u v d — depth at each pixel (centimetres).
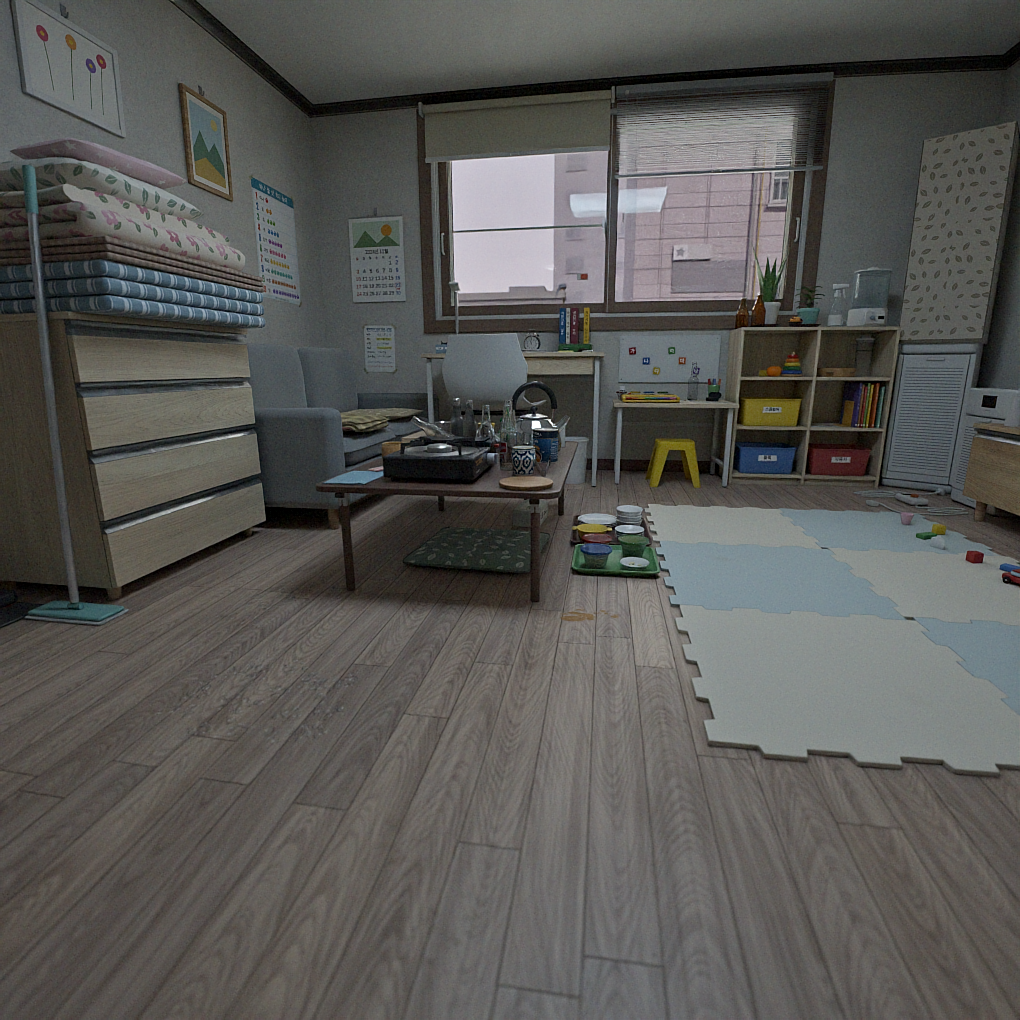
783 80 291.7
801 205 312.6
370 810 83.8
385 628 143.5
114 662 126.4
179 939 63.9
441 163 341.6
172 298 159.4
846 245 312.2
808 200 310.1
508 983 59.5
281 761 94.4
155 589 169.3
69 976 59.4
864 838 77.6
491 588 169.5
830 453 308.5
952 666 120.6
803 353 314.5
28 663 125.7
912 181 299.5
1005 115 281.1
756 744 96.5
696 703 110.4
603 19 254.0
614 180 325.1
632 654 129.8
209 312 174.8
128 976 59.6
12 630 141.9
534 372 302.8
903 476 303.9
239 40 265.5
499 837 78.8
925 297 282.1
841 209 308.4
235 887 70.8
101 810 83.1
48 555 157.8
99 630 142.2
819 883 70.8
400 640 137.1
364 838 78.7
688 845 77.1
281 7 242.3
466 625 145.1
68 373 142.6
